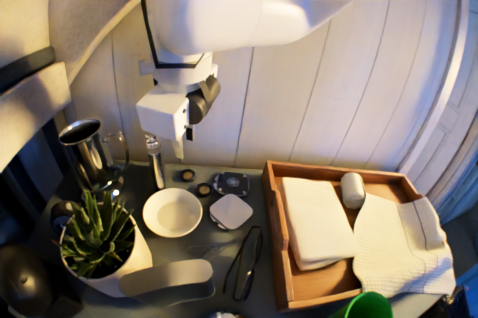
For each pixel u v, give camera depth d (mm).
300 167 438
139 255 206
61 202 242
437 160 826
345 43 306
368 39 295
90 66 305
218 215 349
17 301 66
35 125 207
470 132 559
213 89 249
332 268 280
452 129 690
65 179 356
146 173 422
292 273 273
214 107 393
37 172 480
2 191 473
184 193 367
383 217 377
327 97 384
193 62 188
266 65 341
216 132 431
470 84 485
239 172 467
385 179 471
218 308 214
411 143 478
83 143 252
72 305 149
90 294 193
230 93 375
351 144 469
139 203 355
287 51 323
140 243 215
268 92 376
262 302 240
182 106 208
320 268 280
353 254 275
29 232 649
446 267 225
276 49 321
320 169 442
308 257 270
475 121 508
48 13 177
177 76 194
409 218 366
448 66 285
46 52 210
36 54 186
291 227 319
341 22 279
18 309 63
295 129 434
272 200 358
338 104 395
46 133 340
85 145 257
